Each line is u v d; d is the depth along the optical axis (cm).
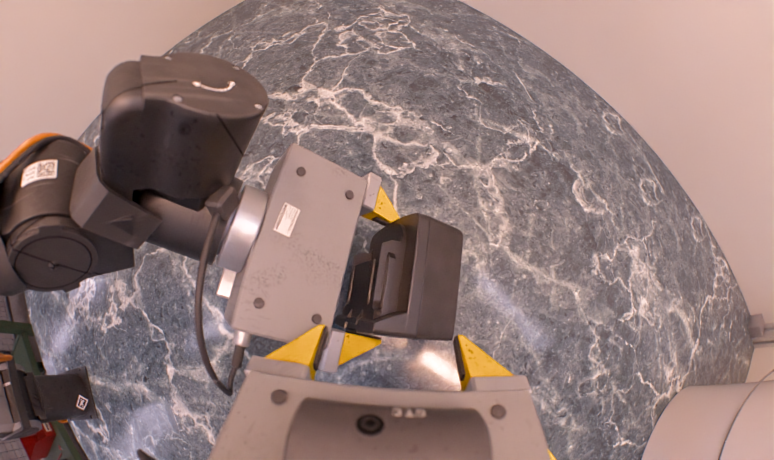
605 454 23.7
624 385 25.9
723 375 24.8
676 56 20.6
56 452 56.2
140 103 7.0
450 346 27.5
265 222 15.5
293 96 35.0
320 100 34.8
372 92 35.2
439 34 39.1
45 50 17.6
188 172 10.2
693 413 18.8
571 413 25.4
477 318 28.2
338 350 18.5
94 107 34.2
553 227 30.8
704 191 29.4
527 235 30.5
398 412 8.0
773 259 18.9
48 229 6.4
